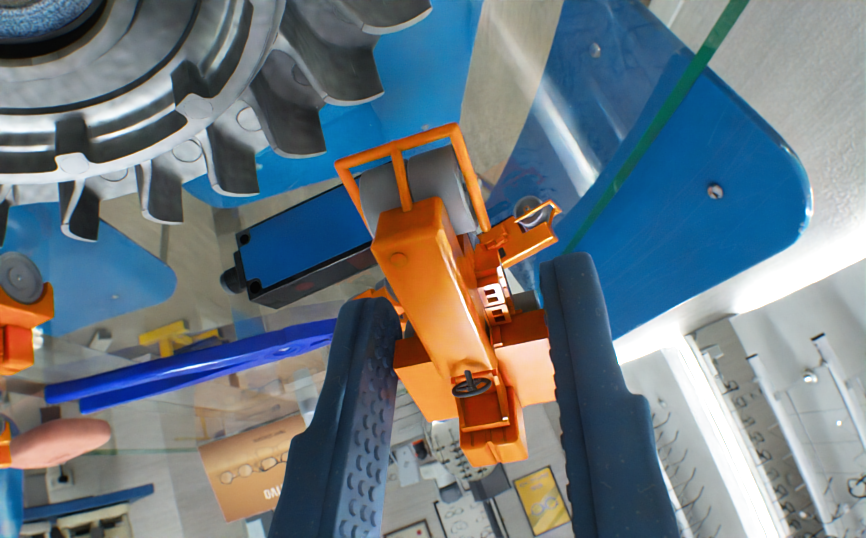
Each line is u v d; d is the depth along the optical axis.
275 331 0.318
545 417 3.902
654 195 0.373
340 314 0.108
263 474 0.712
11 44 0.066
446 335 0.087
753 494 1.436
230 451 0.698
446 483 2.748
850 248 0.870
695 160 0.313
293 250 0.181
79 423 0.331
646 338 1.870
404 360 0.104
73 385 0.263
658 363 1.667
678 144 0.318
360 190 0.085
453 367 0.093
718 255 0.347
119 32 0.071
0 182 0.078
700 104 0.279
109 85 0.082
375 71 0.105
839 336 0.869
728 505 1.457
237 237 0.189
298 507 0.077
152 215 0.109
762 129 0.249
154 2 0.071
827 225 0.912
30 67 0.068
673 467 1.784
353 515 0.079
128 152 0.087
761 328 1.100
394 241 0.073
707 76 0.261
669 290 0.422
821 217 0.922
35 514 1.222
